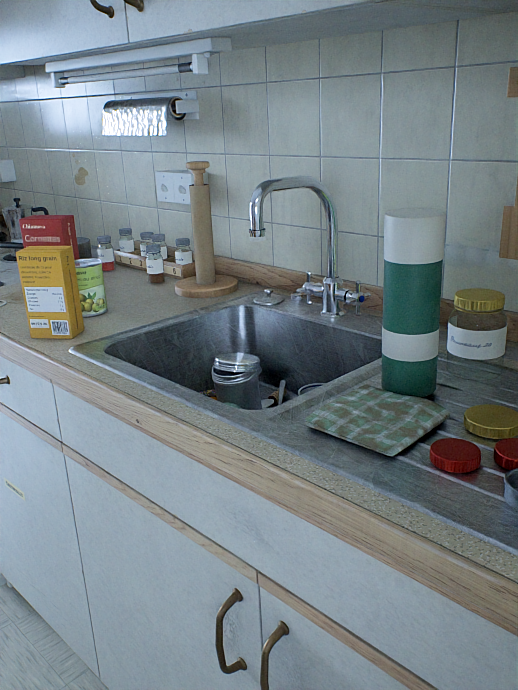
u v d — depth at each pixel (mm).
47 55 1411
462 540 649
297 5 910
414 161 1217
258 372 1409
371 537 696
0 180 2401
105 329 1326
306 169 1409
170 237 1832
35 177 2313
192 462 955
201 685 1129
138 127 1651
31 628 1806
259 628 944
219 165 1605
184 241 1657
